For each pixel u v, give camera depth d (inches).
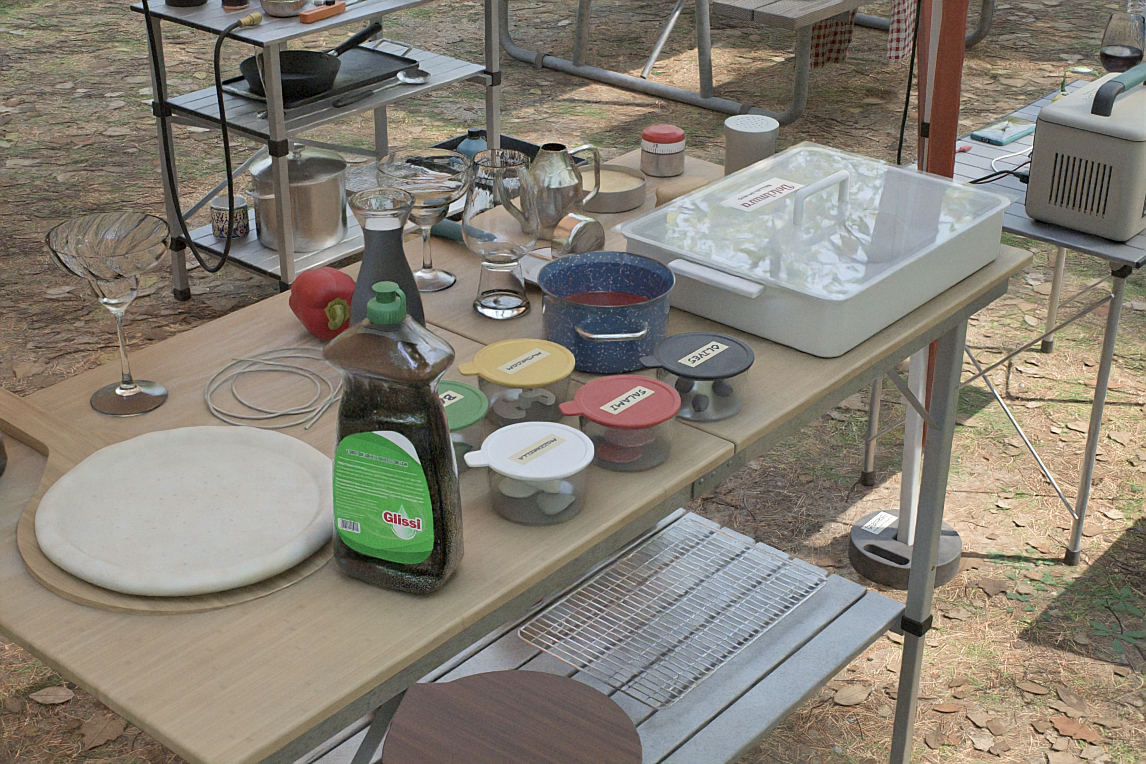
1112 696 105.39
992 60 230.69
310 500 60.12
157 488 60.79
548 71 224.95
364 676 51.87
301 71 155.73
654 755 81.26
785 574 94.20
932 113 101.79
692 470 63.39
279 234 144.17
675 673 87.08
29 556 57.15
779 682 86.46
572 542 58.77
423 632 53.94
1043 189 109.71
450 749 80.42
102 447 63.68
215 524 58.66
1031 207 110.76
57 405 67.61
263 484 61.17
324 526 57.76
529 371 65.72
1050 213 109.99
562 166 82.34
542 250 81.05
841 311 70.83
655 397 63.83
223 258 147.08
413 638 53.65
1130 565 118.60
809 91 217.77
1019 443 134.33
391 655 52.84
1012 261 81.56
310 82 148.65
